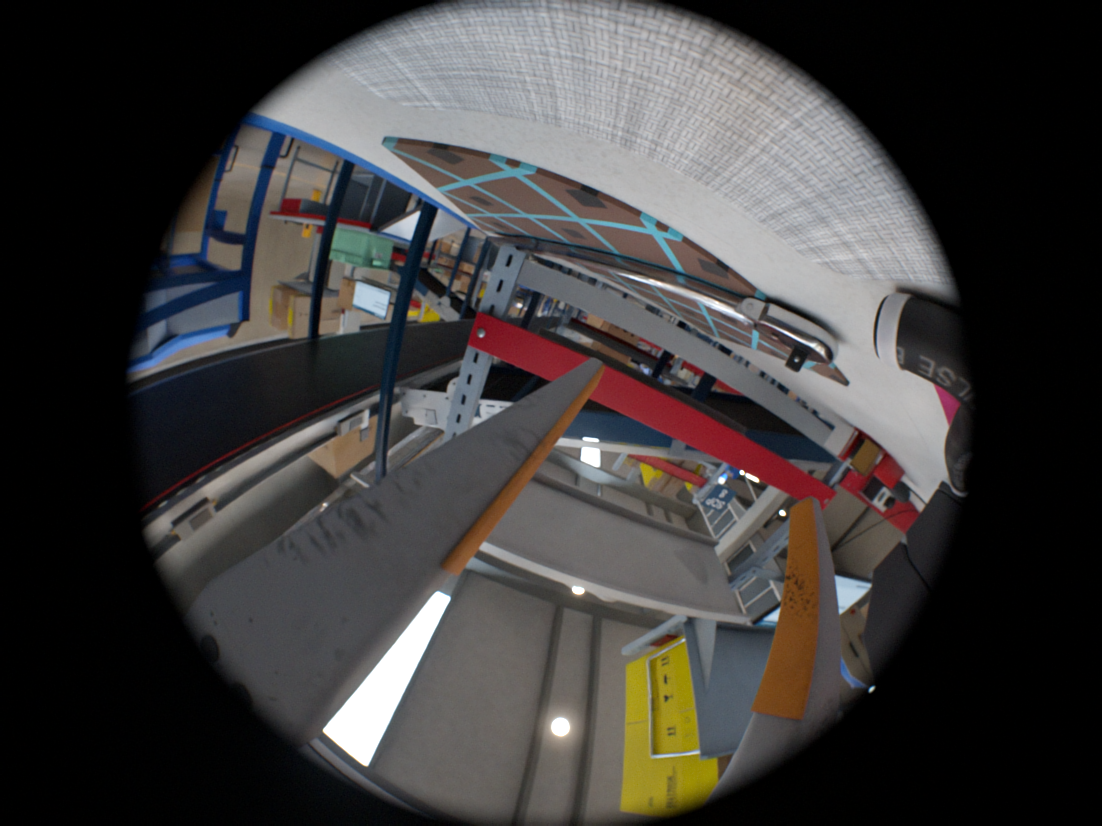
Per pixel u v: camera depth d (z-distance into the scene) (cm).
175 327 46.5
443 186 15.9
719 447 47.8
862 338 8.0
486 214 22.0
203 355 268.9
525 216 18.8
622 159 7.2
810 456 91.9
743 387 44.5
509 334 46.8
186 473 30.0
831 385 19.2
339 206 90.2
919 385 6.0
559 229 19.3
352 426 88.0
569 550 59.5
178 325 47.9
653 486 245.7
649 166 6.9
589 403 125.6
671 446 101.4
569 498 77.4
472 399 54.4
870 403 14.2
